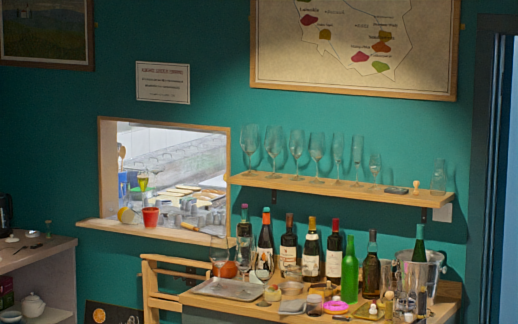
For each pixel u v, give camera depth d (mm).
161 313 5291
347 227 4728
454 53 4341
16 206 5611
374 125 4582
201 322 4546
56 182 5456
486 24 4266
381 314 4312
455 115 4406
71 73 5289
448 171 4463
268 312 4353
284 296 4537
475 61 4314
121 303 5398
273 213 4892
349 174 4678
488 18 4258
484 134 4350
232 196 4979
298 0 4636
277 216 4885
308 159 4759
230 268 4718
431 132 4468
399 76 4481
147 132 6930
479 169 4386
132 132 6775
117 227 5181
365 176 4644
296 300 4463
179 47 4970
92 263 5440
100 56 5189
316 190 4545
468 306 4514
